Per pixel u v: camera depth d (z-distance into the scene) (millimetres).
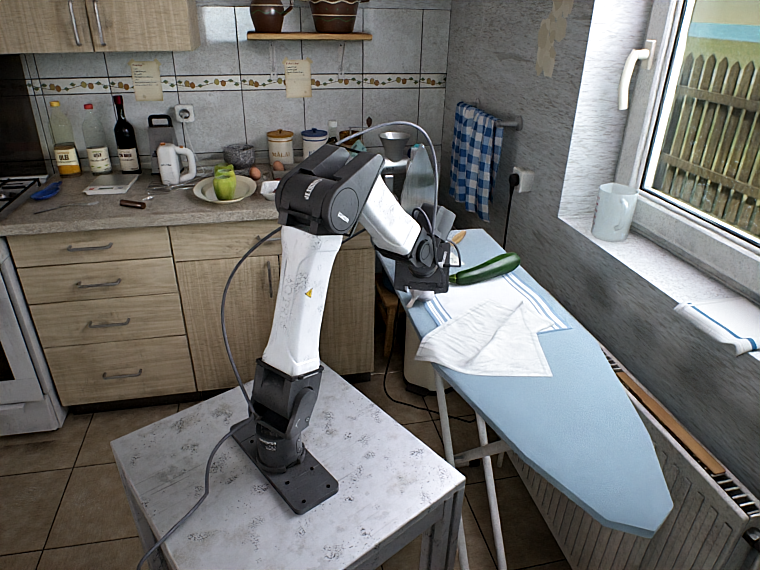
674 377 1093
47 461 1878
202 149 2209
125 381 2000
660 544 1036
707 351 1001
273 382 707
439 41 2212
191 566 616
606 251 1289
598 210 1516
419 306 1179
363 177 661
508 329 1089
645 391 1126
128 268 1802
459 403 2214
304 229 665
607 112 1382
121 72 2013
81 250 1704
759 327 977
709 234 1146
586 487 737
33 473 1827
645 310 1167
